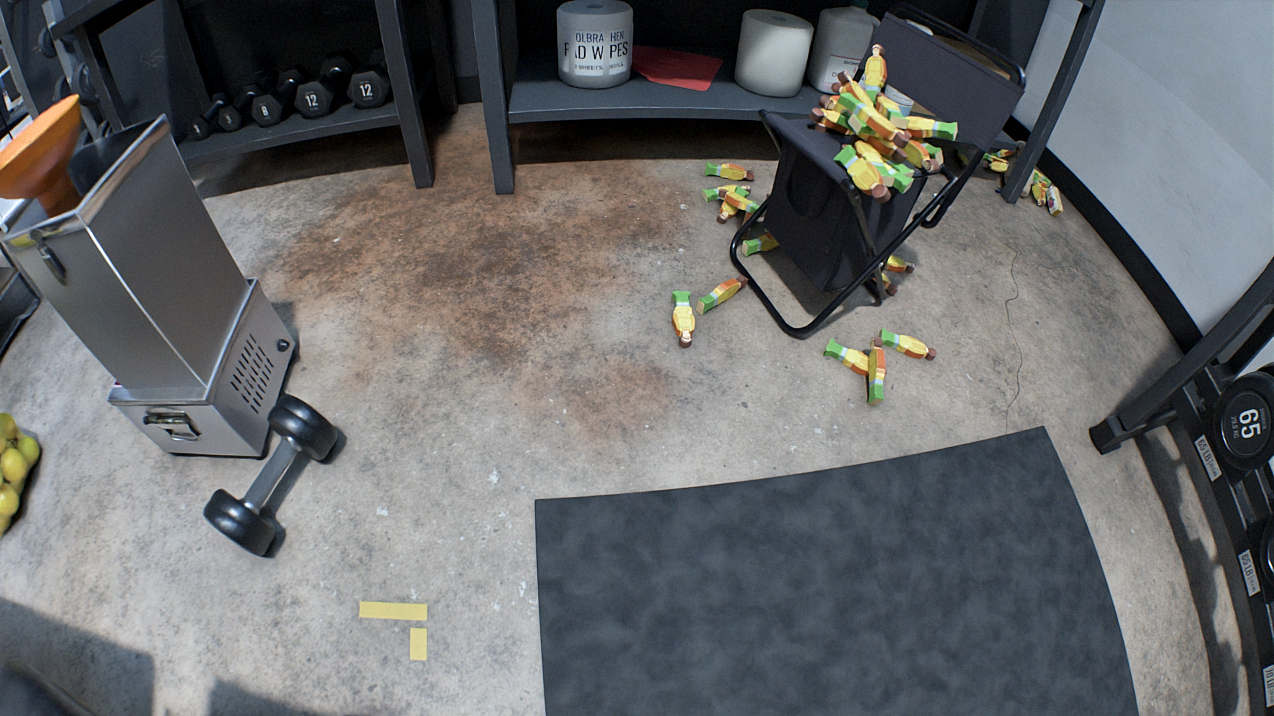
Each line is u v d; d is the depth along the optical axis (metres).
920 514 0.723
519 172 1.289
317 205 1.208
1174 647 0.480
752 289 1.038
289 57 1.305
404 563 0.668
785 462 0.794
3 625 0.399
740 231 1.074
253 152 1.429
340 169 1.320
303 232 1.136
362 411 0.827
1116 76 1.067
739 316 0.990
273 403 0.791
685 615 0.636
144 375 0.569
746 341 0.950
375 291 1.008
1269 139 0.517
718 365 0.914
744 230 1.070
